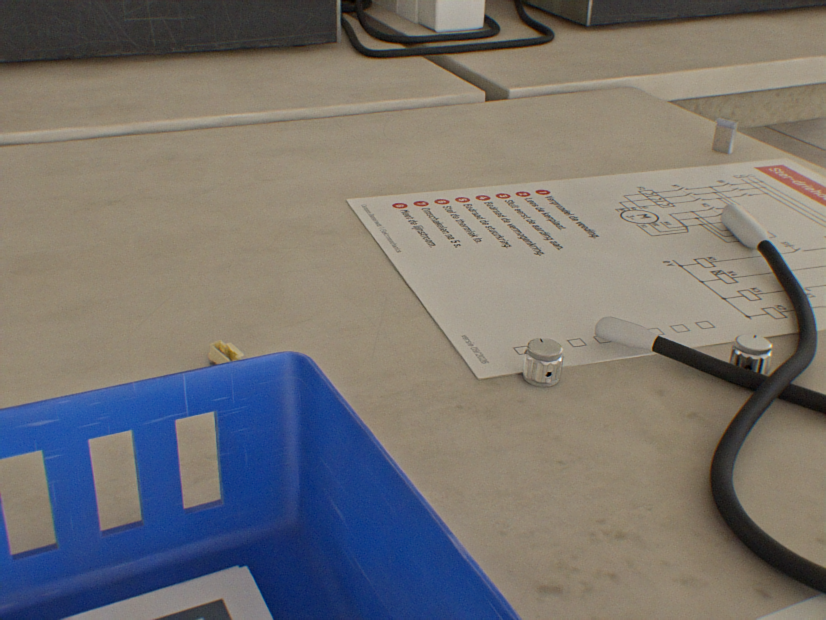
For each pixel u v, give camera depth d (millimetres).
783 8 1111
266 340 454
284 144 692
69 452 294
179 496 316
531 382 428
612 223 585
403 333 464
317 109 771
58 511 300
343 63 888
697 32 1033
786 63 940
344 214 587
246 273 514
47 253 527
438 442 389
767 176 662
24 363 431
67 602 305
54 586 307
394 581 272
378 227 570
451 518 350
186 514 319
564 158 685
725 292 510
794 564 325
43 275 504
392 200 606
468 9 1003
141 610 297
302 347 450
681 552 339
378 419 401
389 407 409
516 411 410
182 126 735
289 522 336
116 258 524
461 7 1000
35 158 650
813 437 401
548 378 425
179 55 890
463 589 236
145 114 739
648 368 443
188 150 675
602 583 324
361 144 698
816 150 3141
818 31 1046
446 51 924
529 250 548
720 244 563
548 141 716
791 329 478
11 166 636
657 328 474
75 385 417
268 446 323
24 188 604
